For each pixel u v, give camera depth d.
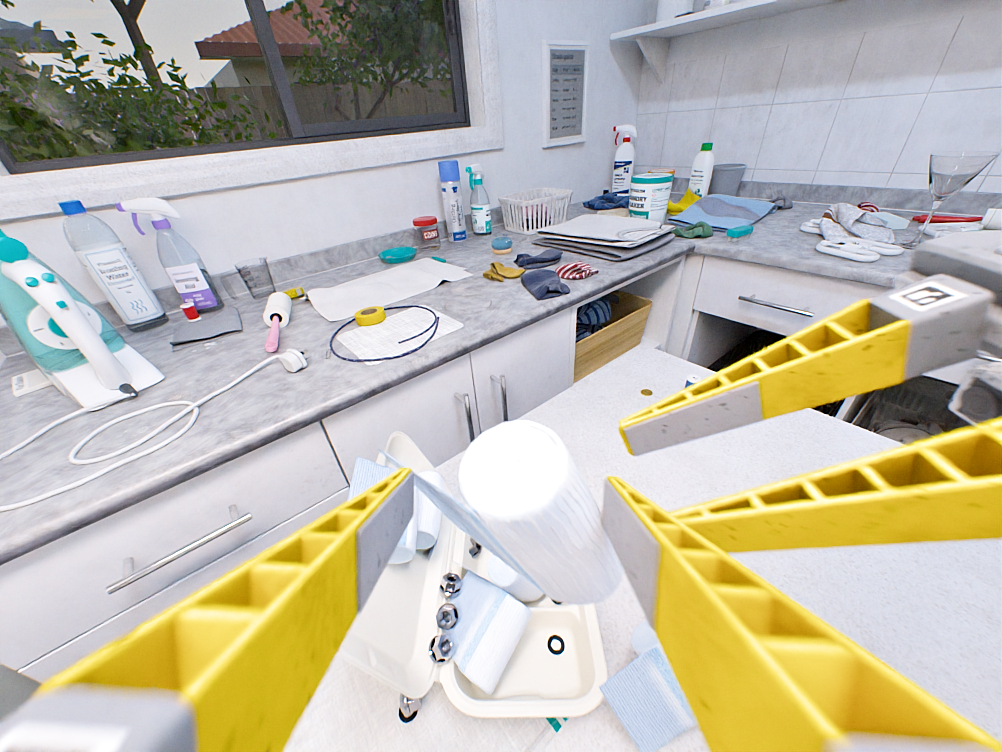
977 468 0.100
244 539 0.617
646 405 0.759
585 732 0.368
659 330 1.297
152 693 0.056
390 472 0.402
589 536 0.131
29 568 0.456
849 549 0.493
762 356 0.145
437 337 0.728
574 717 0.377
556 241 1.137
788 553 0.494
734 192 1.464
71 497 0.463
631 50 1.547
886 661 0.395
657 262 1.017
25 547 0.428
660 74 1.547
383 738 0.375
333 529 0.098
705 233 1.114
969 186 1.089
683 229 1.215
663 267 1.089
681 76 1.521
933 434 1.111
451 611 0.394
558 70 1.359
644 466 0.632
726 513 0.110
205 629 0.059
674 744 0.356
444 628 0.389
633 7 1.468
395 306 0.864
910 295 0.131
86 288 0.861
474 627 0.389
